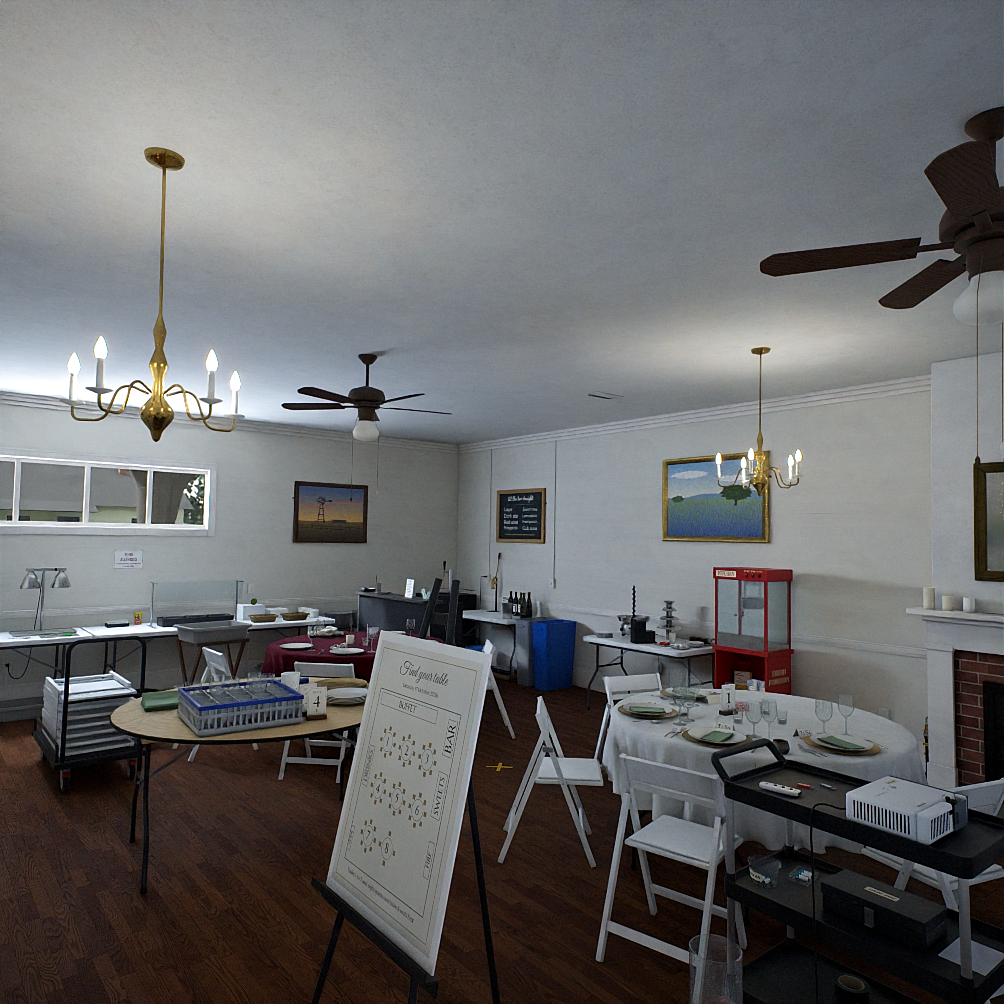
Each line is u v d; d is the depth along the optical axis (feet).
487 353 17.216
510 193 9.224
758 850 13.608
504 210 9.700
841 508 20.504
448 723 5.585
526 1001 9.095
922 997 9.439
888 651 19.356
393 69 6.859
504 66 6.780
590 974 9.670
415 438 32.541
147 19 6.317
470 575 33.810
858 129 7.738
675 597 24.747
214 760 18.325
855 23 6.199
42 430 24.304
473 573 33.637
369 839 5.977
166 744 19.659
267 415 26.991
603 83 7.003
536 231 10.339
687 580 24.397
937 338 15.443
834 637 20.506
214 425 27.688
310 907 11.248
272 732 11.742
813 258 8.063
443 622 6.064
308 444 30.108
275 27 6.352
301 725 12.186
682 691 15.083
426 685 5.925
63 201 9.804
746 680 21.135
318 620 27.420
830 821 7.665
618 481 26.964
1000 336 15.263
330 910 11.165
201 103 7.487
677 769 10.027
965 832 7.539
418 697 5.967
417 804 5.620
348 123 7.758
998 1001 9.435
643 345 16.269
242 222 10.272
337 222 10.186
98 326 15.708
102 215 10.191
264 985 9.351
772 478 22.163
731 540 23.037
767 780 8.945
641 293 12.850
